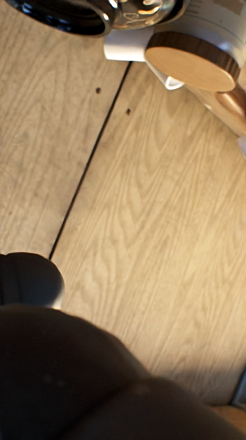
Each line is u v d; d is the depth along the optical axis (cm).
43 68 54.0
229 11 40.0
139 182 70.7
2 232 56.0
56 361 5.0
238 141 67.6
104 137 63.5
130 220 71.5
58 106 57.0
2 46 49.7
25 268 14.0
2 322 5.4
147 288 78.8
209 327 97.2
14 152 54.3
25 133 54.7
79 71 57.7
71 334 5.4
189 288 87.8
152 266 78.2
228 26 40.1
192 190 80.5
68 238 63.7
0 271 13.7
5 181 54.5
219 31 39.9
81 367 5.1
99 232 67.5
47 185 58.9
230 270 97.0
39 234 60.0
